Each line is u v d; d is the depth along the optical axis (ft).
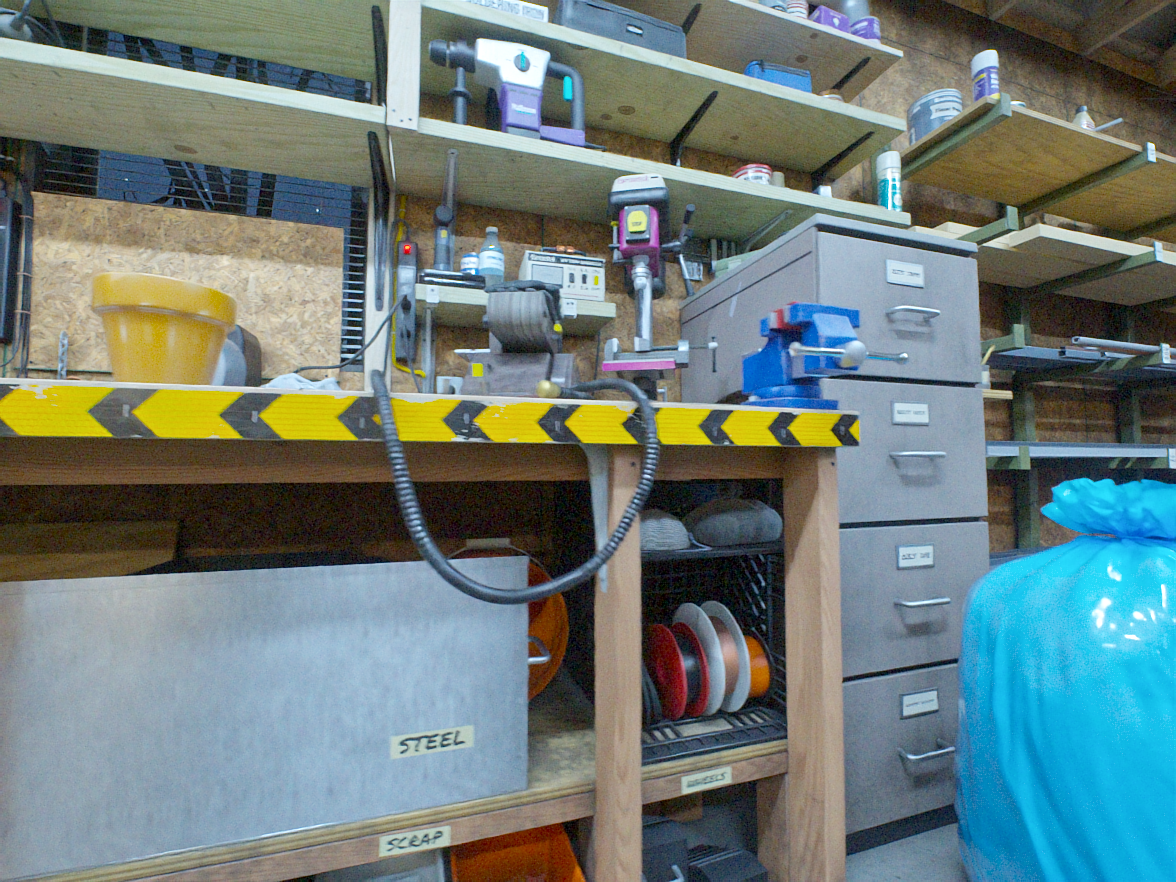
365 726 2.226
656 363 3.830
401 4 3.634
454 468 2.377
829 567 2.640
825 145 5.409
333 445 2.227
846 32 5.196
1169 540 2.288
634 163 4.204
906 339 3.560
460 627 2.368
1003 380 6.751
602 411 2.197
